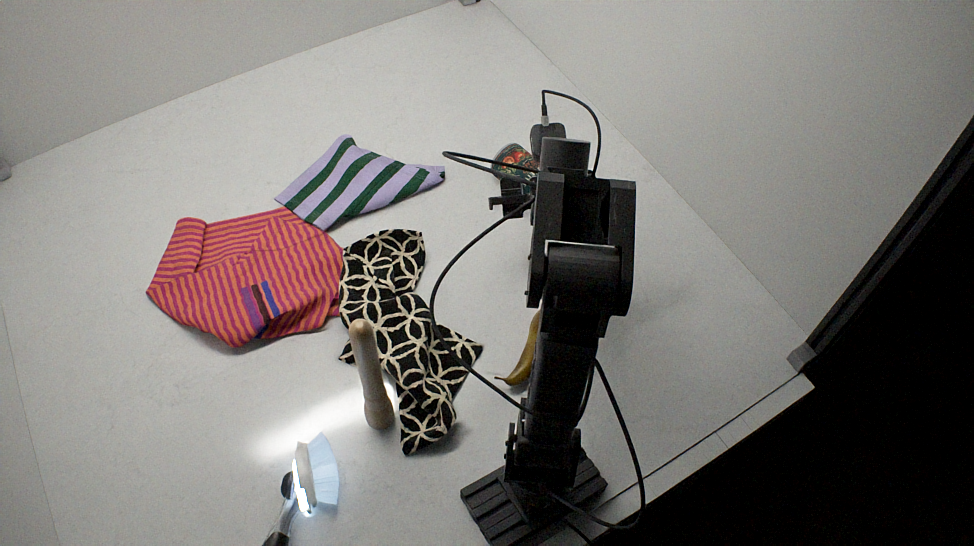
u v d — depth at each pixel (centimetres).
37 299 104.1
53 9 103.9
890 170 79.9
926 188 73.0
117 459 90.6
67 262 108.3
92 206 114.9
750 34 90.8
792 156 93.6
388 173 118.4
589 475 89.3
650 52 111.0
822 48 81.4
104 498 87.4
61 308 103.4
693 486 152.8
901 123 75.8
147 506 87.3
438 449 93.8
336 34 139.8
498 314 105.9
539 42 139.6
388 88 132.8
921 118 73.1
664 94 112.5
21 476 81.8
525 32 142.7
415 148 124.3
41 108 115.2
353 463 92.2
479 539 87.2
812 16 80.6
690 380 100.7
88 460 90.2
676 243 114.5
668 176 121.1
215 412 95.3
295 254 108.8
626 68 118.4
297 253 108.8
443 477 91.6
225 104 129.4
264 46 132.7
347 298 103.0
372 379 83.6
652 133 119.9
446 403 93.1
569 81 135.7
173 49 122.2
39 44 106.7
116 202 115.5
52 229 111.9
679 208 118.7
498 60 138.5
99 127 125.0
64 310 103.2
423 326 99.7
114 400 95.4
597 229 62.6
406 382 94.9
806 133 89.6
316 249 109.6
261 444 93.1
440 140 125.5
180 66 125.6
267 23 129.2
